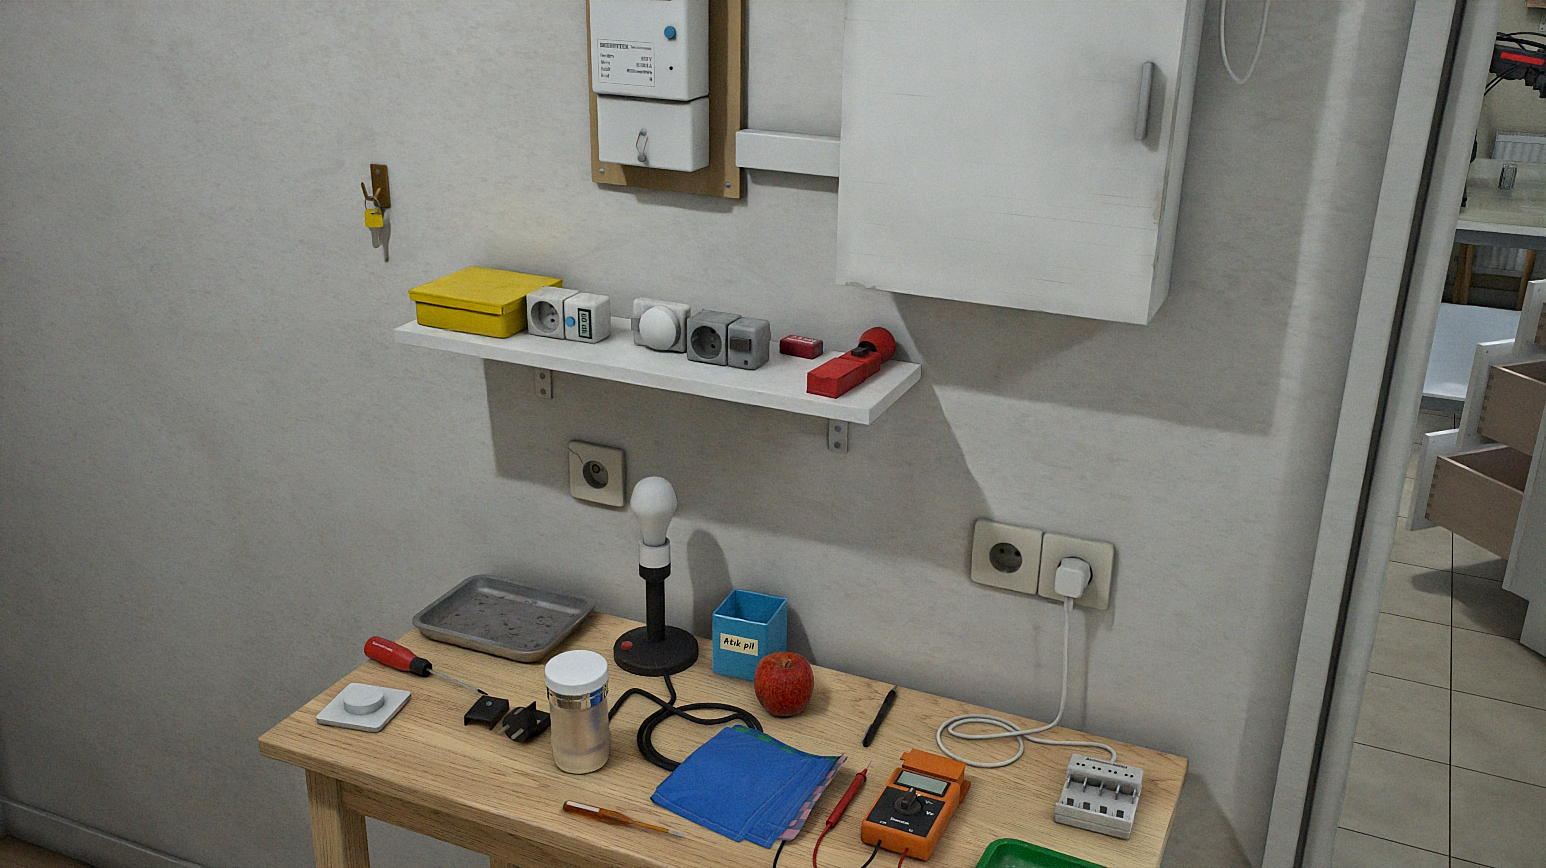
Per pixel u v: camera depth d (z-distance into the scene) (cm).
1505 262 615.7
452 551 202.5
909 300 160.3
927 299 159.4
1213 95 139.7
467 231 182.7
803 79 156.8
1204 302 146.8
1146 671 163.5
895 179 143.8
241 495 216.7
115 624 239.8
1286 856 160.0
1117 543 159.7
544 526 193.9
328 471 207.4
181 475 220.8
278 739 163.1
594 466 187.8
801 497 175.1
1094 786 155.4
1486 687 332.1
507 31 170.4
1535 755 306.6
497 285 173.2
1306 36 134.7
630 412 181.6
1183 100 135.1
